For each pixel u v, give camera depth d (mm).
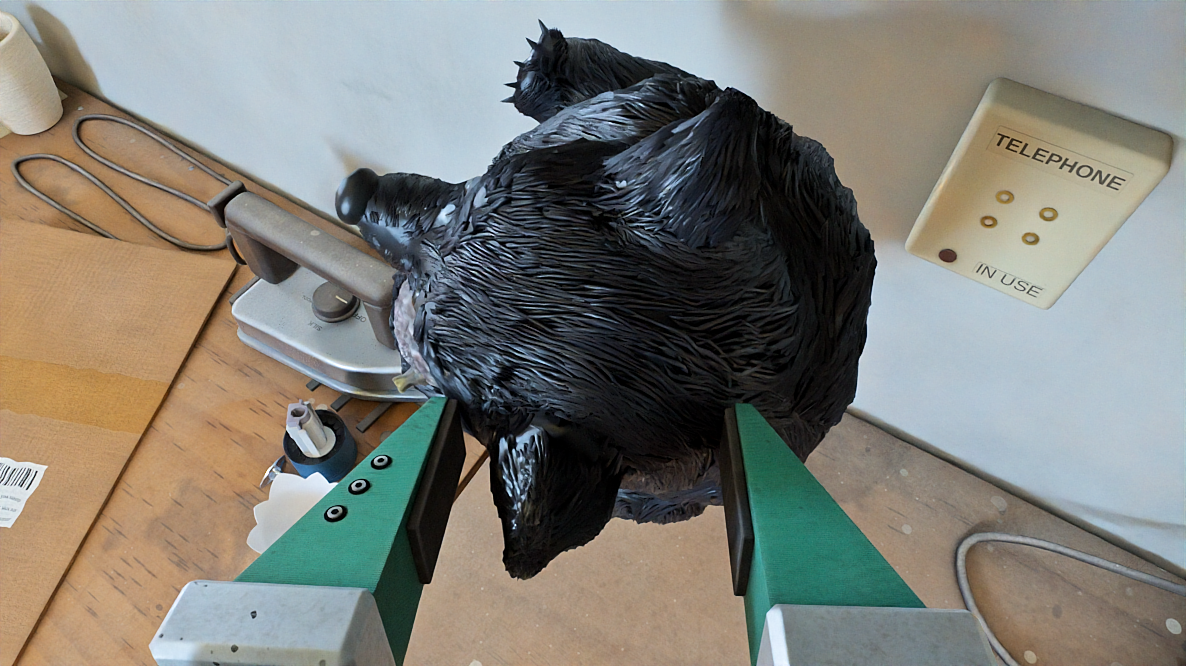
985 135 289
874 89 328
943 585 422
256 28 561
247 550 524
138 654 481
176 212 719
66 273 655
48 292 645
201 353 622
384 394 574
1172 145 270
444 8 437
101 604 499
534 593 415
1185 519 405
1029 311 366
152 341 620
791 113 360
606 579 420
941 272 378
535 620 406
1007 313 374
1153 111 272
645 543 433
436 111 513
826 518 115
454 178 561
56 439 567
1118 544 449
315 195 712
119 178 746
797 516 116
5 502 536
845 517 115
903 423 479
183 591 101
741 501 121
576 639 401
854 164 361
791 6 321
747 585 122
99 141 778
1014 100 282
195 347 626
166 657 95
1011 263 324
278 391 602
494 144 504
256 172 749
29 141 777
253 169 748
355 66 527
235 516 539
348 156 624
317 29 520
